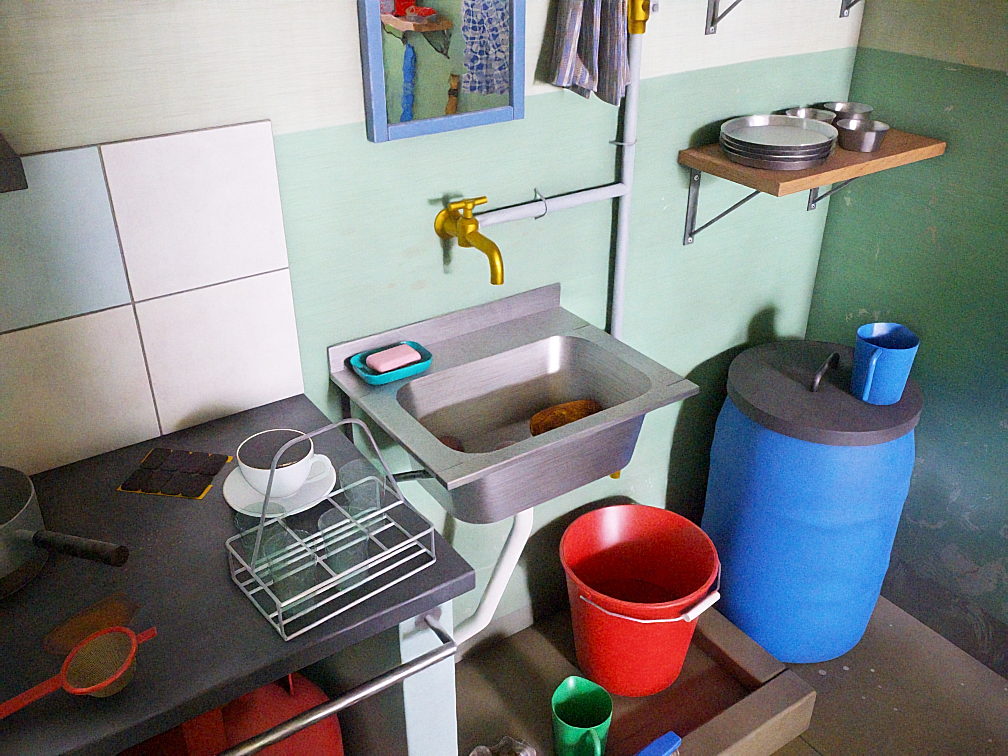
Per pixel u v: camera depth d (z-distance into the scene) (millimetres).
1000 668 1964
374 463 1572
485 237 1374
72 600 1026
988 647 1974
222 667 941
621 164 1588
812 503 1770
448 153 1403
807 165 1564
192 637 978
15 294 1127
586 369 1555
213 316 1286
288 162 1264
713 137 1713
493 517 1324
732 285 1926
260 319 1329
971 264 1765
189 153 1175
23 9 1017
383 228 1392
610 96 1428
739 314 1980
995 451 1833
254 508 1153
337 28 1226
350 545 1107
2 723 880
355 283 1404
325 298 1385
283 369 1385
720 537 1959
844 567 1844
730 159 1618
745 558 1908
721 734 1703
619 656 1768
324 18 1210
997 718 1871
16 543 1019
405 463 1612
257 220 1264
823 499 1760
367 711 1319
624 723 1786
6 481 1105
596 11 1337
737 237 1871
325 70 1240
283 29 1186
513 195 1505
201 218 1219
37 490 1205
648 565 1965
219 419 1358
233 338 1317
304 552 1098
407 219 1410
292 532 1049
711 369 2005
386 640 1152
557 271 1629
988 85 1645
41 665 943
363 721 1353
